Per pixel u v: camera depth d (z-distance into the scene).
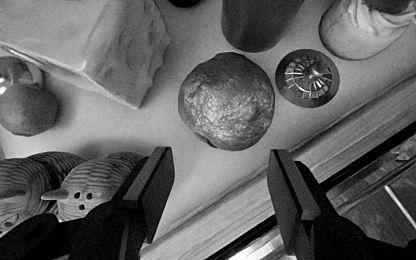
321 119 0.217
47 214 0.057
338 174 0.258
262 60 0.231
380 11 0.181
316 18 0.237
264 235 0.228
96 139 0.223
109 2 0.132
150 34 0.185
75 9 0.133
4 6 0.137
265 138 0.216
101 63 0.133
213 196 0.208
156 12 0.179
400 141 0.243
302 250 0.056
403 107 0.195
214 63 0.180
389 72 0.222
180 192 0.210
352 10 0.191
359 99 0.218
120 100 0.188
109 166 0.136
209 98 0.163
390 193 0.214
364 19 0.186
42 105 0.200
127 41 0.153
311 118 0.217
